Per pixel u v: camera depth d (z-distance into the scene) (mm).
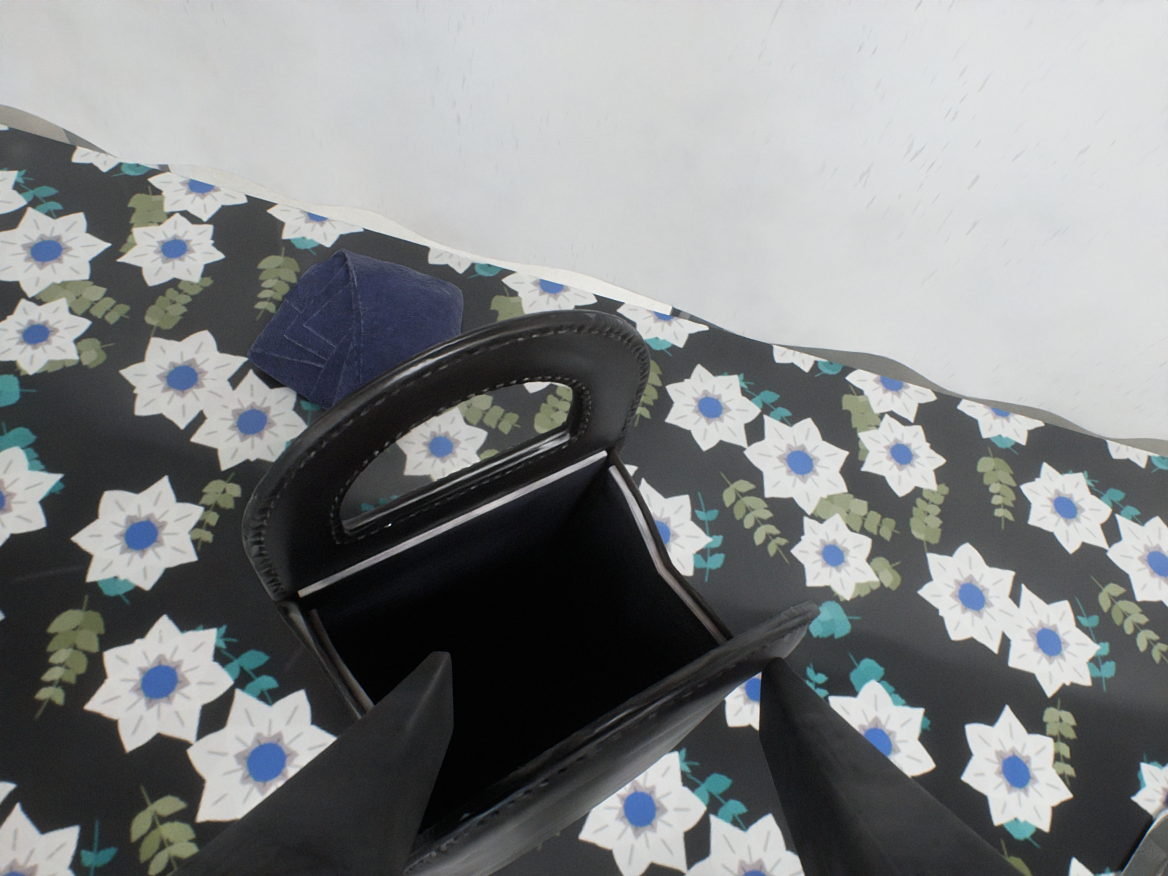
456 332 590
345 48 529
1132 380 615
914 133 474
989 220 533
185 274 601
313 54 534
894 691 536
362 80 548
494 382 158
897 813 97
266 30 520
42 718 448
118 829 430
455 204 611
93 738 448
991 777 519
